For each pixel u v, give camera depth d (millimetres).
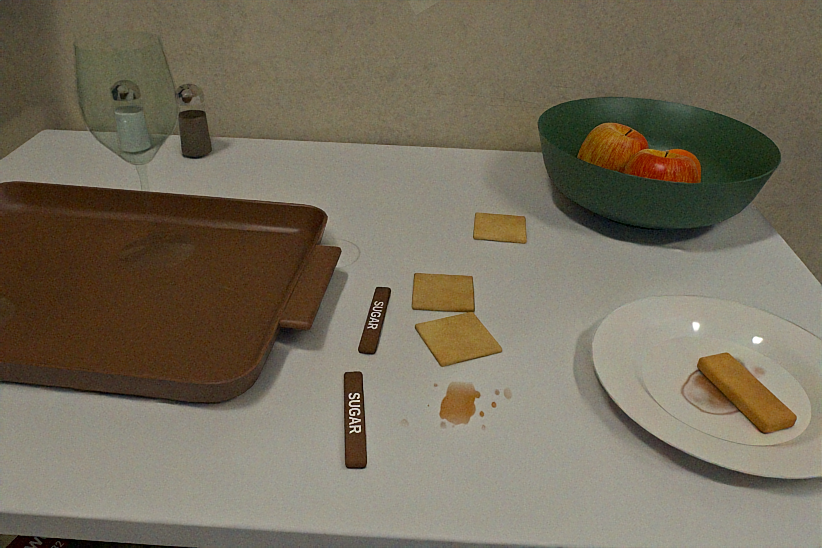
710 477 437
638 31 822
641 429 472
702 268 658
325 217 657
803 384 507
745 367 523
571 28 824
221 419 466
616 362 506
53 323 544
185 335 537
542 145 723
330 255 597
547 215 742
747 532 402
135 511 400
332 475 429
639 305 568
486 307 590
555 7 812
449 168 840
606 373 493
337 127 904
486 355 533
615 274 643
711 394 496
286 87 878
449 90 871
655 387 502
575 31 825
